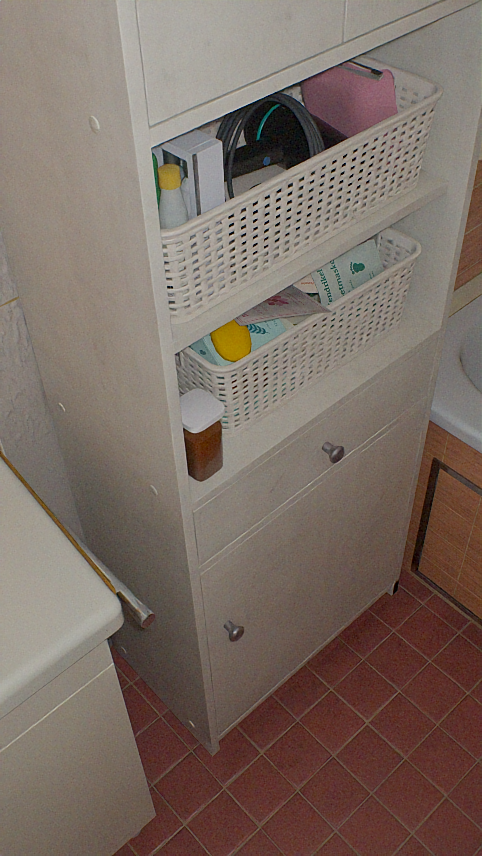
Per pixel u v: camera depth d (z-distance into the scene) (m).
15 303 1.200
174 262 0.936
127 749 1.297
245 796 1.659
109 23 0.691
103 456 1.268
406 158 1.142
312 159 0.994
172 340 0.936
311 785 1.669
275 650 1.646
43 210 0.977
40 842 1.261
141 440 1.116
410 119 1.093
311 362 1.254
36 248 1.051
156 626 1.534
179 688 1.639
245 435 1.233
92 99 0.771
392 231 1.319
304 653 1.768
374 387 1.338
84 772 1.238
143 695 1.815
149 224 0.820
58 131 0.852
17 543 1.113
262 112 1.209
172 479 1.103
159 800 1.659
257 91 0.825
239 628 1.405
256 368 1.209
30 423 1.348
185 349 1.138
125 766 1.325
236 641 1.494
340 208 1.100
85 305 1.026
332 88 1.147
